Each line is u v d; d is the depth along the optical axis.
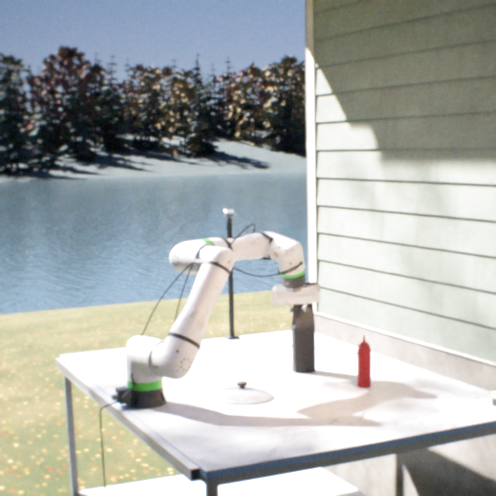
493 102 3.883
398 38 4.446
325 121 5.113
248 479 2.845
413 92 4.385
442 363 4.360
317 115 5.188
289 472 2.908
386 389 3.703
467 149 4.075
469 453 4.228
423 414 3.338
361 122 4.809
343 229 5.047
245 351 4.452
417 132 4.384
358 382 3.740
